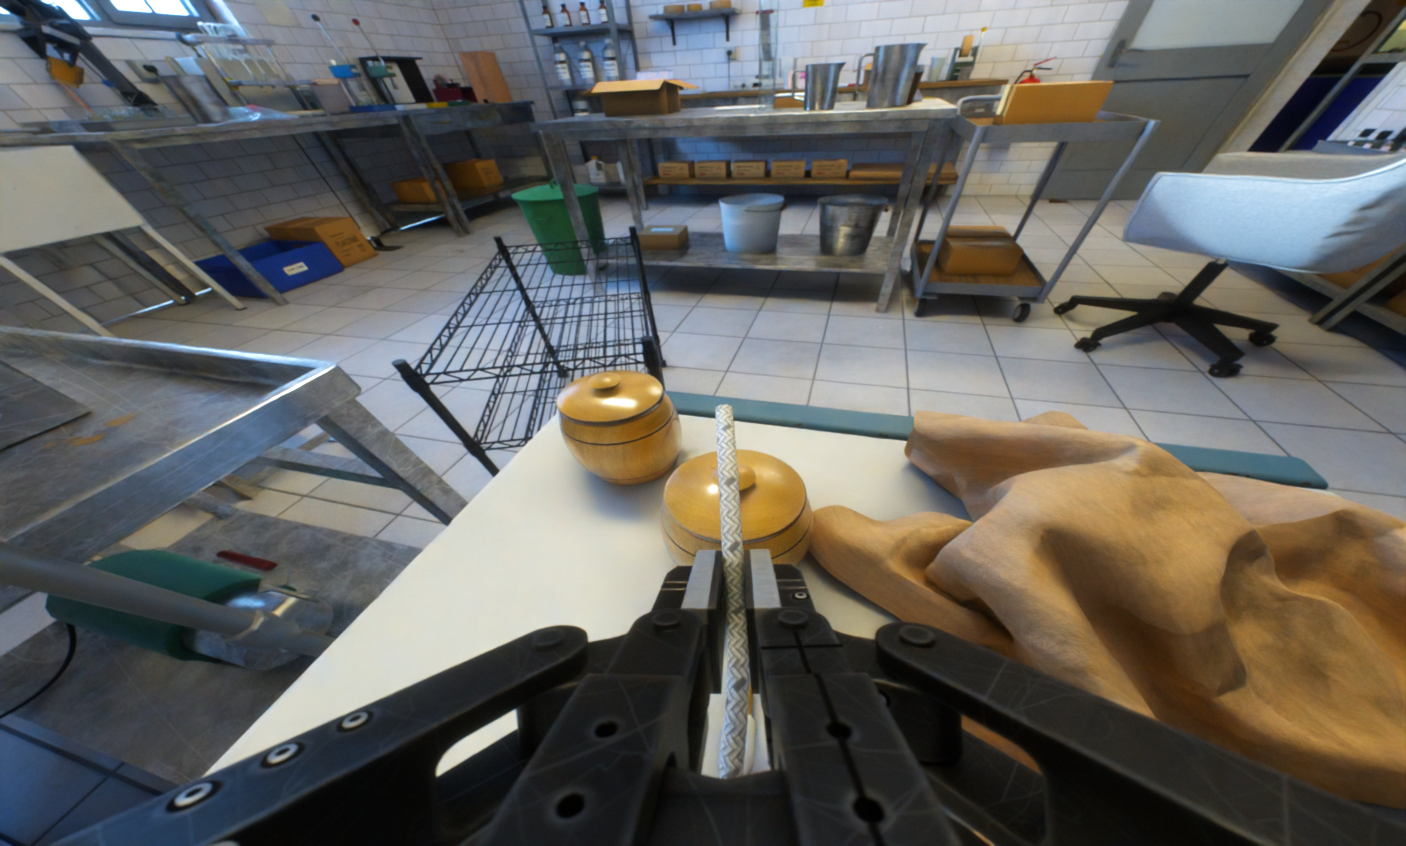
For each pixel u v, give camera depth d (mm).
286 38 2640
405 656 187
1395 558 152
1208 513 140
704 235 2314
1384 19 5672
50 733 740
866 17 2932
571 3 3223
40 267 1990
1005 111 1406
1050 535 140
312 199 2925
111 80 1976
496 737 162
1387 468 1083
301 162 2829
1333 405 1284
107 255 2163
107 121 1667
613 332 1867
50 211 1645
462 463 1241
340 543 845
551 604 203
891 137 3433
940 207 3346
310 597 322
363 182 3146
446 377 1626
